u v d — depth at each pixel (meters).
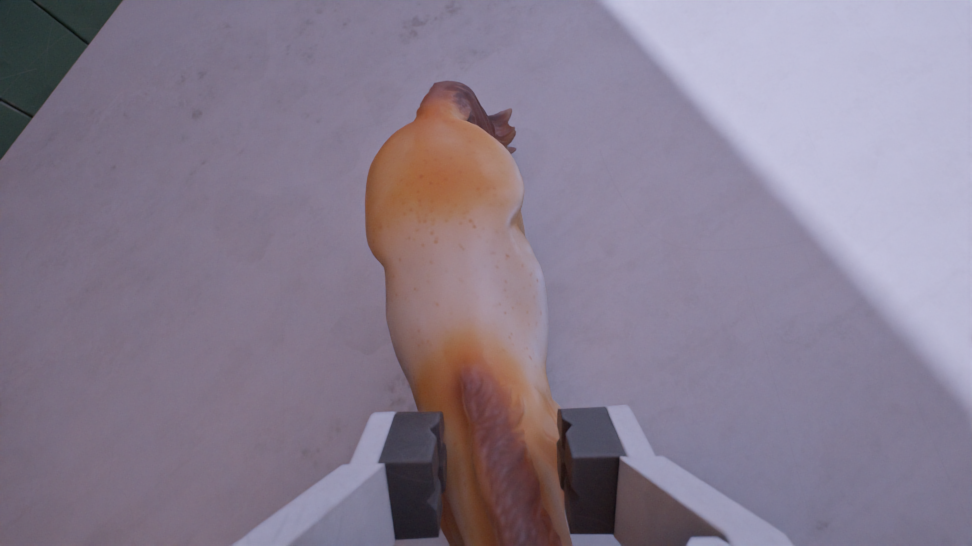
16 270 0.287
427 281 0.114
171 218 0.282
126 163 0.301
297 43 0.313
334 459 0.224
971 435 0.190
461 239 0.114
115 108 0.318
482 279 0.114
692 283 0.225
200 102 0.309
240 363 0.246
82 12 0.424
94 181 0.301
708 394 0.209
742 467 0.198
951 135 0.229
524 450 0.090
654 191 0.243
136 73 0.326
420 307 0.114
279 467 0.226
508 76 0.279
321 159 0.280
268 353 0.246
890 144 0.232
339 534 0.067
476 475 0.087
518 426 0.095
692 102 0.256
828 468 0.193
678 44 0.269
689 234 0.233
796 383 0.205
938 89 0.237
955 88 0.236
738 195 0.235
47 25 0.404
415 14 0.305
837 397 0.201
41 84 0.414
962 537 0.180
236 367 0.246
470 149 0.123
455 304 0.111
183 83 0.316
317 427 0.230
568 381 0.219
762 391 0.206
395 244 0.117
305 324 0.248
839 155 0.234
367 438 0.081
